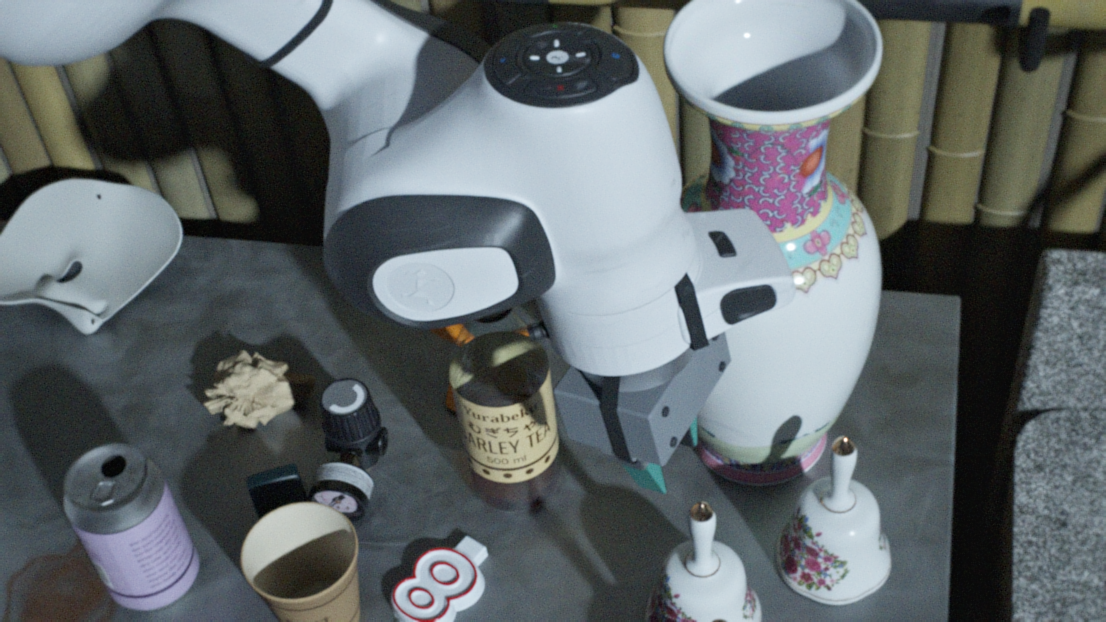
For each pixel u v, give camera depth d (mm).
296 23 836
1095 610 1325
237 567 1164
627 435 900
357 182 799
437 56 858
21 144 1454
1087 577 1342
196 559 1148
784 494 1159
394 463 1209
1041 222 1304
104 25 707
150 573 1104
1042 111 1209
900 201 1305
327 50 853
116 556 1082
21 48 703
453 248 781
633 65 776
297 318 1308
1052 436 1241
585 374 905
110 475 1119
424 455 1211
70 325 1327
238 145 1409
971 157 1256
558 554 1146
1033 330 1203
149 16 741
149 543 1083
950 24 1170
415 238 782
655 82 1254
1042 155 1248
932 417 1188
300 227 1472
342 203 800
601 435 914
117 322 1324
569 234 795
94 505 1063
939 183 1283
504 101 759
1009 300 1374
